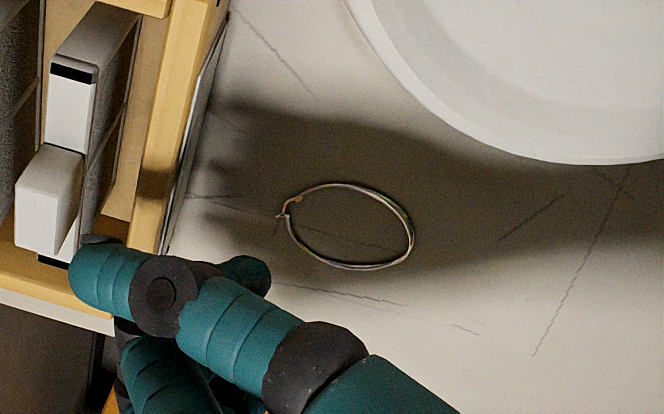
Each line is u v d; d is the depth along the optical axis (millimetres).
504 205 244
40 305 302
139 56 211
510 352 293
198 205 257
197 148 241
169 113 178
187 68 169
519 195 241
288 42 212
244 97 226
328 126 230
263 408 214
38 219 175
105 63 174
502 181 238
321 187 245
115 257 155
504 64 165
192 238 268
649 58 173
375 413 123
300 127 232
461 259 262
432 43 151
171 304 145
